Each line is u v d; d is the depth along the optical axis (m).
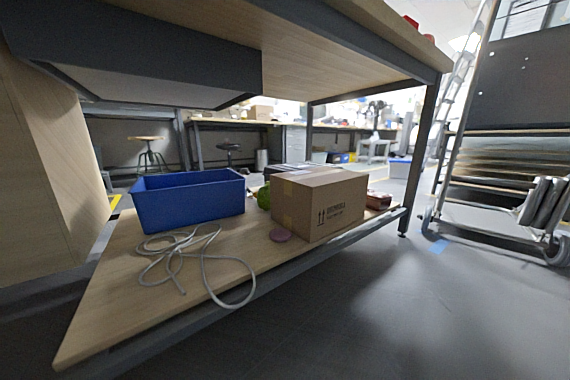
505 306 0.583
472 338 0.490
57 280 0.688
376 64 0.680
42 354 0.454
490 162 1.754
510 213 1.102
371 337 0.492
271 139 3.067
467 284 0.670
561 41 0.624
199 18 0.417
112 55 0.389
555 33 0.627
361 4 0.378
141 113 1.754
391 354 0.454
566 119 0.659
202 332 0.505
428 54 0.602
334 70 0.741
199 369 0.424
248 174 2.575
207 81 0.503
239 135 3.048
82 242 0.540
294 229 0.639
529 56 0.673
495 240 0.955
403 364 0.434
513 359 0.444
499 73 0.729
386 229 1.069
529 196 0.773
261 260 0.507
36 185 0.432
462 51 1.932
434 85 0.770
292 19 0.344
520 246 0.903
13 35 0.316
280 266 0.763
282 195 0.664
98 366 0.288
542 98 0.680
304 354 0.454
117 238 0.617
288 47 0.551
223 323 0.529
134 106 1.714
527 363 0.436
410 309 0.573
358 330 0.510
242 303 0.403
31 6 0.319
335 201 0.618
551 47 0.640
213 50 0.494
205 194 0.698
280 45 0.539
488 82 0.753
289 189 0.622
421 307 0.579
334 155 3.525
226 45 0.510
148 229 0.630
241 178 0.821
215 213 0.742
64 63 0.355
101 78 0.492
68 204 0.504
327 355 0.452
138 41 0.406
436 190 1.853
